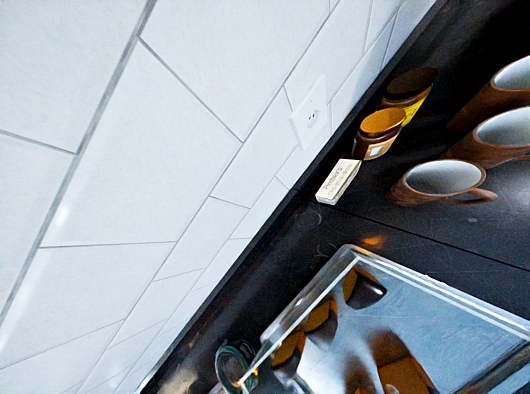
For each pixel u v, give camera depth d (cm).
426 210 25.4
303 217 37.3
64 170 8.2
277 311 34.9
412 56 29.2
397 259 25.9
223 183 17.2
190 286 27.5
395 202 26.9
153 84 8.5
